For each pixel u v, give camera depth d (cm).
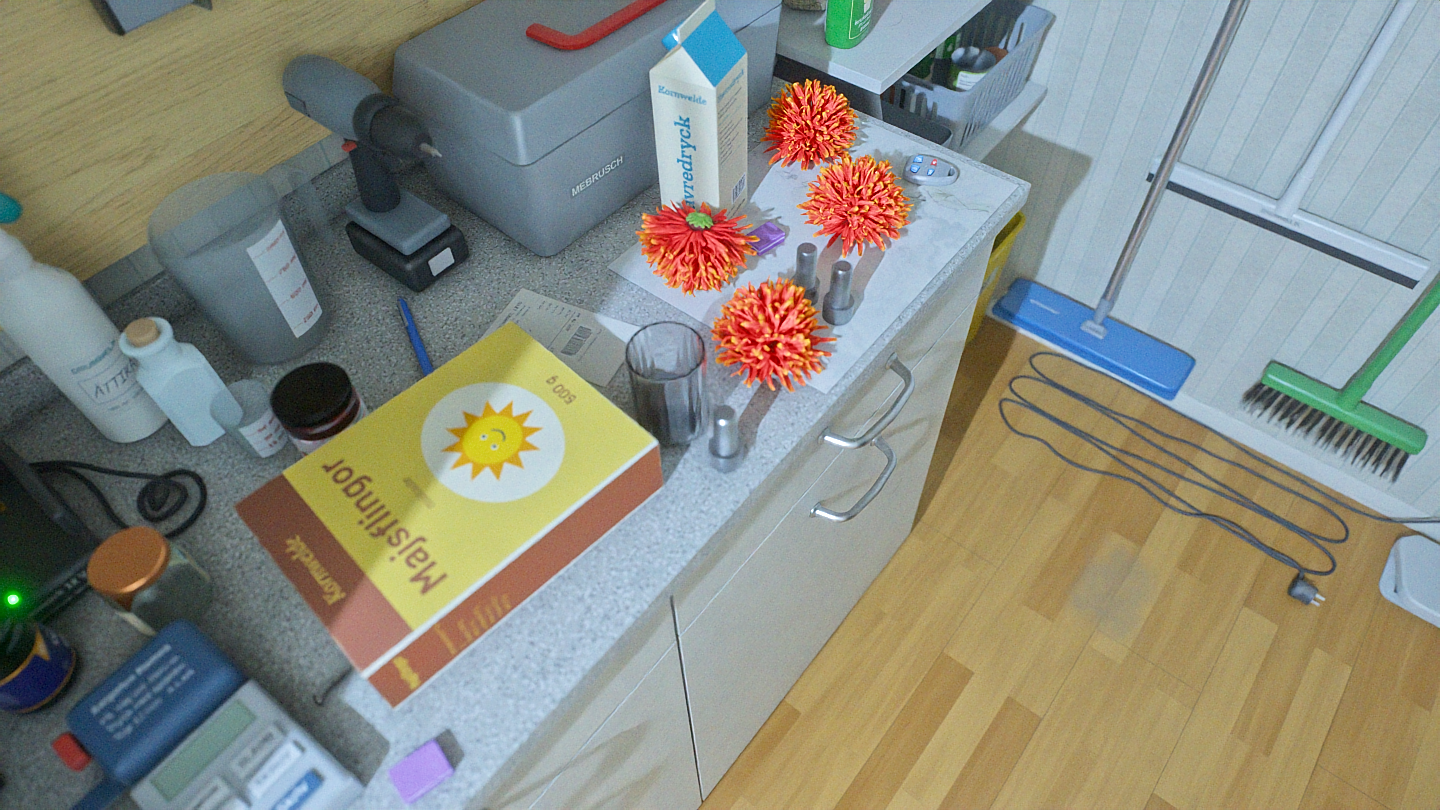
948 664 158.4
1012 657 158.8
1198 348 178.9
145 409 78.8
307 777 58.5
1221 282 166.4
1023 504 178.2
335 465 70.0
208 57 78.0
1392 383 157.1
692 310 88.4
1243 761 146.6
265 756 59.6
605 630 68.2
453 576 63.8
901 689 155.9
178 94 77.6
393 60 93.0
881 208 89.7
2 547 69.9
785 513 94.3
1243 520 174.5
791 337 79.0
